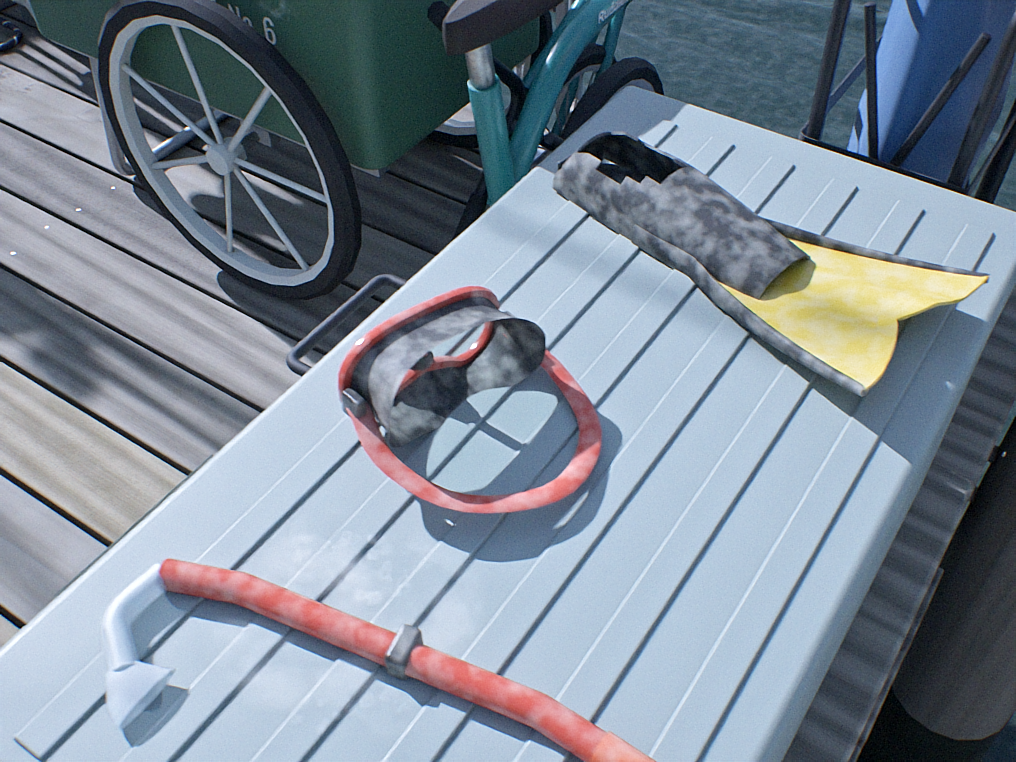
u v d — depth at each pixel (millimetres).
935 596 1780
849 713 1118
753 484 825
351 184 1420
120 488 1438
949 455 1361
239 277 1711
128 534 799
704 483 823
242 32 1339
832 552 781
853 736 1101
